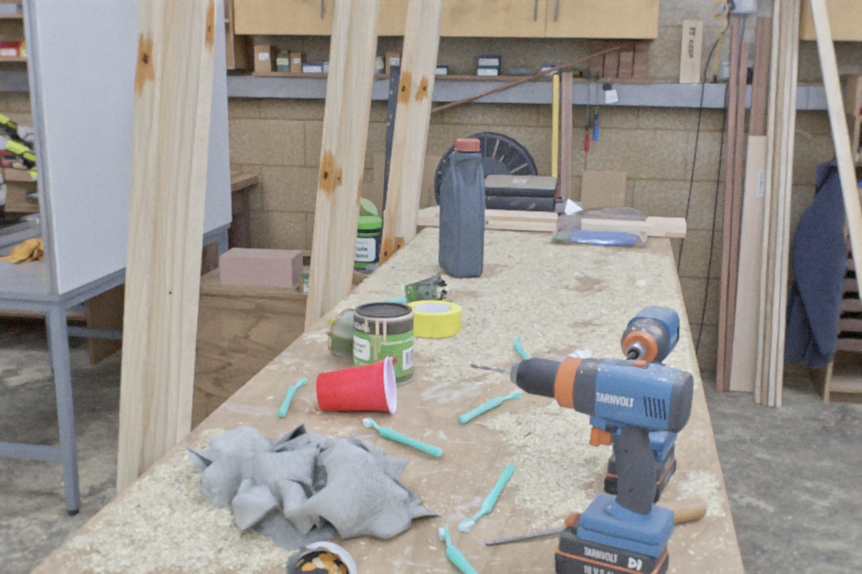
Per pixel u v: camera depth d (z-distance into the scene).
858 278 3.719
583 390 1.083
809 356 4.187
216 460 1.312
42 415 4.002
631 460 1.089
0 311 4.709
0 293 3.003
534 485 1.368
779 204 4.138
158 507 1.289
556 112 4.312
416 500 1.314
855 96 3.993
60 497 3.283
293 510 1.179
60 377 3.044
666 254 2.939
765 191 4.171
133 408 1.488
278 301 3.549
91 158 3.091
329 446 1.375
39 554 2.914
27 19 2.781
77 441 3.746
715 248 4.539
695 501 1.267
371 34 2.241
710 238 4.533
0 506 3.214
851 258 4.292
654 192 4.531
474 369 1.861
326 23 4.308
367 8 2.229
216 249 4.549
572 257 2.874
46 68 2.826
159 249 1.432
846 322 4.157
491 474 1.406
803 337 4.214
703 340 4.649
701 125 4.425
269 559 1.162
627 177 4.538
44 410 4.057
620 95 4.363
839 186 4.018
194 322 1.488
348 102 2.287
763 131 4.259
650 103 4.347
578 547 1.120
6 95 5.014
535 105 4.539
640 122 4.471
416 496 1.314
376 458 1.329
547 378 1.111
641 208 4.559
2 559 2.885
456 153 2.530
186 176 1.398
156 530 1.231
